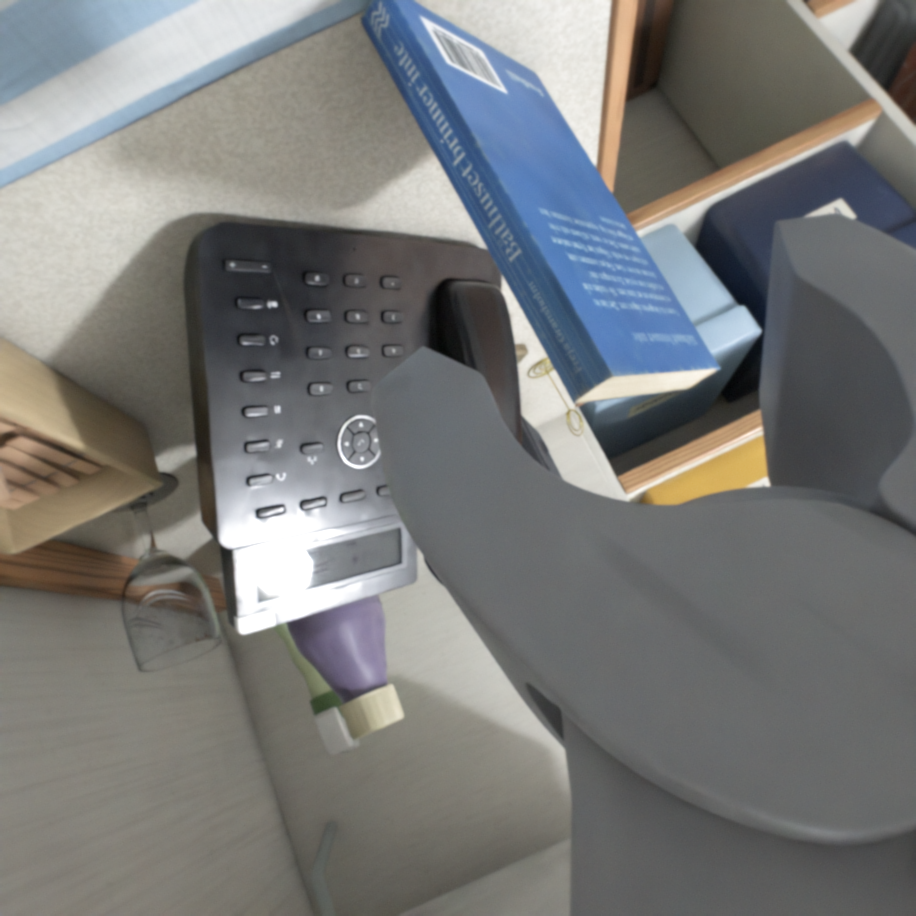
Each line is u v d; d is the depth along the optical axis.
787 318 0.134
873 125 0.960
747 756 0.075
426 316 0.408
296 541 0.372
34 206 0.285
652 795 0.085
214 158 0.301
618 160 1.447
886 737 0.072
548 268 0.220
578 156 0.307
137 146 0.280
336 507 0.385
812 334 0.125
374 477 0.399
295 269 0.348
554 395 0.767
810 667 0.078
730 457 0.868
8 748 0.447
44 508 0.458
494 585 0.098
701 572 0.089
